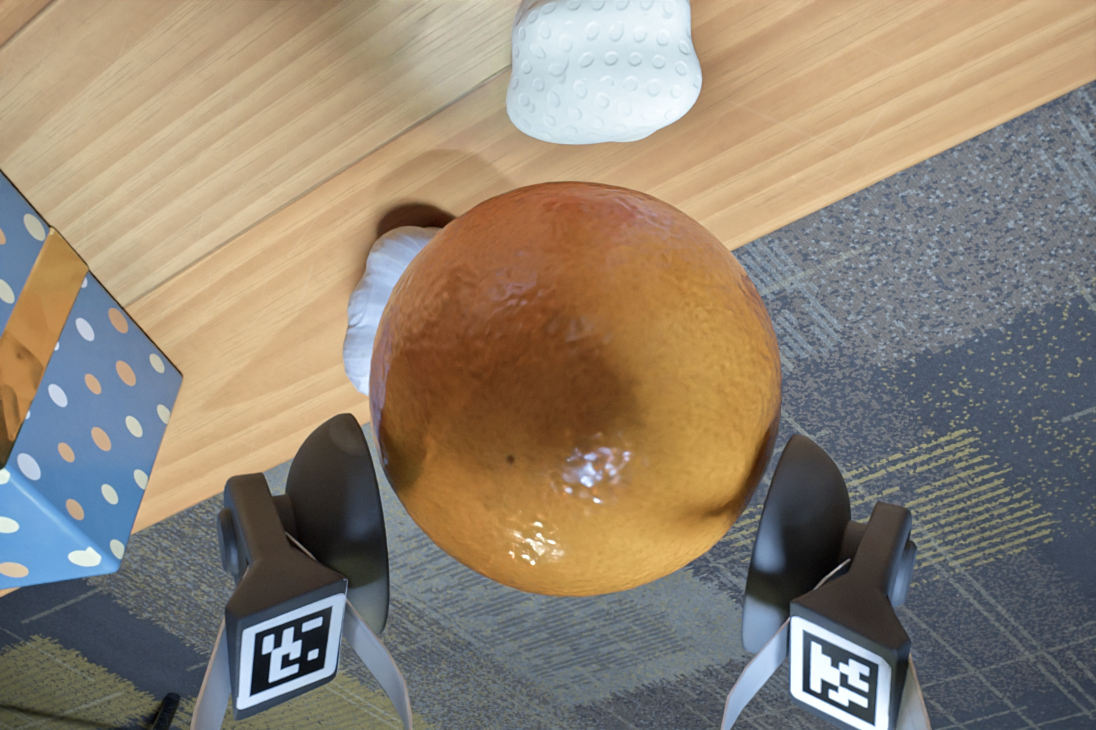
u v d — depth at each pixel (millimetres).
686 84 186
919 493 1756
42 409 445
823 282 1498
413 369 247
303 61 404
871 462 1719
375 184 437
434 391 243
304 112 418
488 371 238
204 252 468
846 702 227
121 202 454
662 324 239
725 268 255
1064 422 1627
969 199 1389
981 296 1488
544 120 191
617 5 186
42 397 446
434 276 250
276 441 543
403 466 253
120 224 462
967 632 1990
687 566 1931
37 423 441
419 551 1973
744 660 2108
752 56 386
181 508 587
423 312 248
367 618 247
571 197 254
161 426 499
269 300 483
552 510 241
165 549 2045
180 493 578
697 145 412
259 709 227
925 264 1462
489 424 238
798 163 413
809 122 401
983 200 1388
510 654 2166
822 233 1445
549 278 240
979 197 1386
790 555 241
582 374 235
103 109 425
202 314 492
